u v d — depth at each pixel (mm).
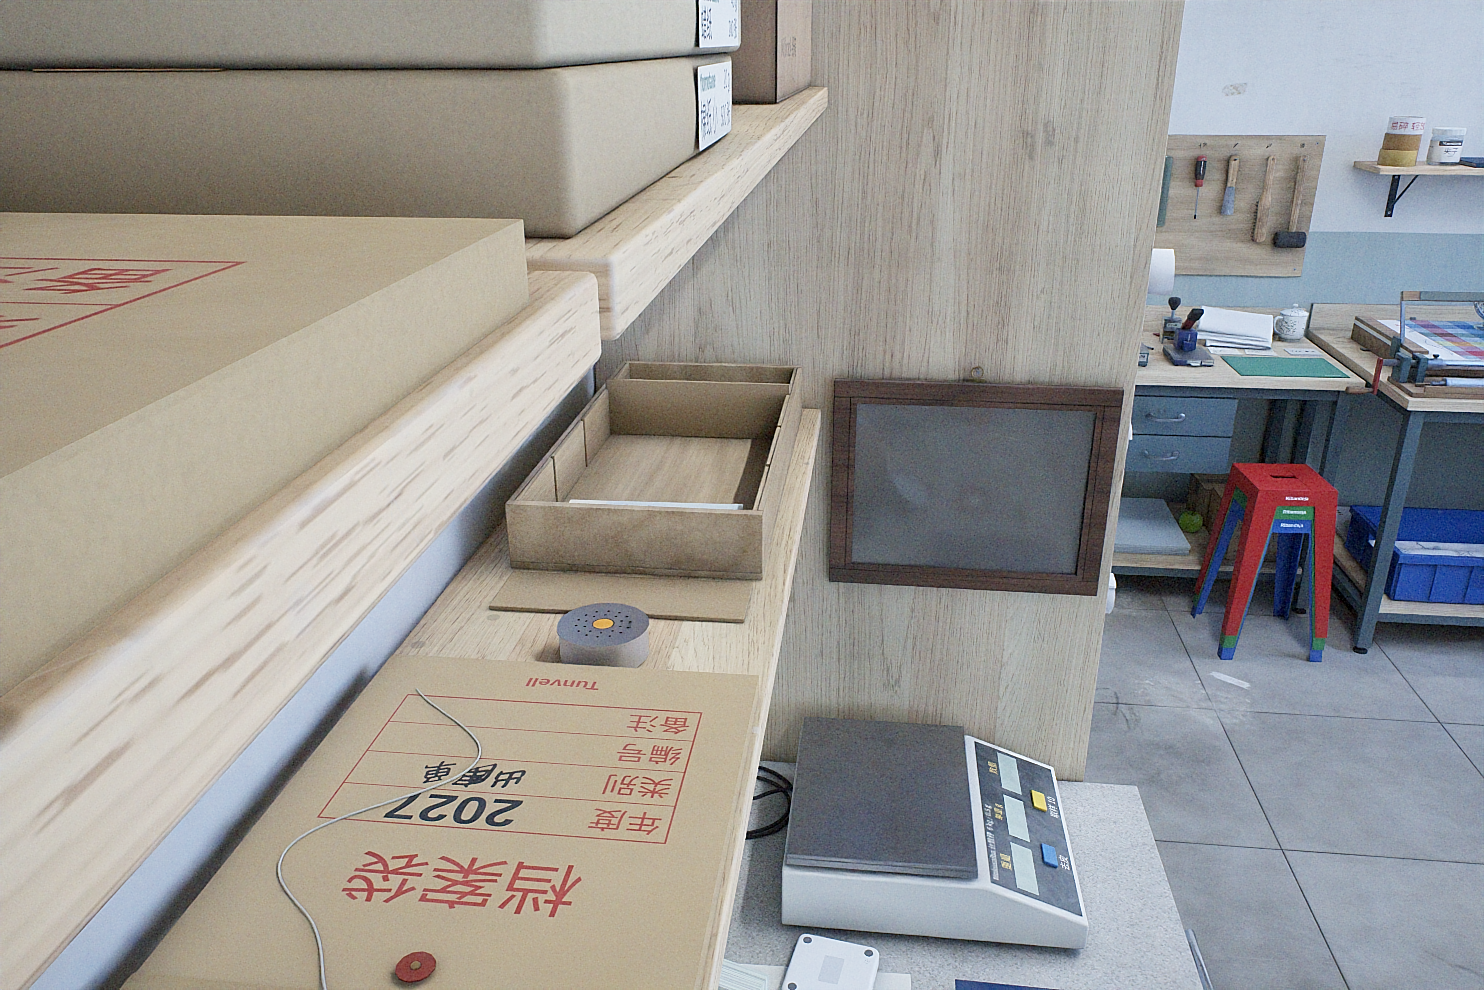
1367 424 4033
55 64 286
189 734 104
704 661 758
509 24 266
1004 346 1230
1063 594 1311
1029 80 1126
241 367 119
